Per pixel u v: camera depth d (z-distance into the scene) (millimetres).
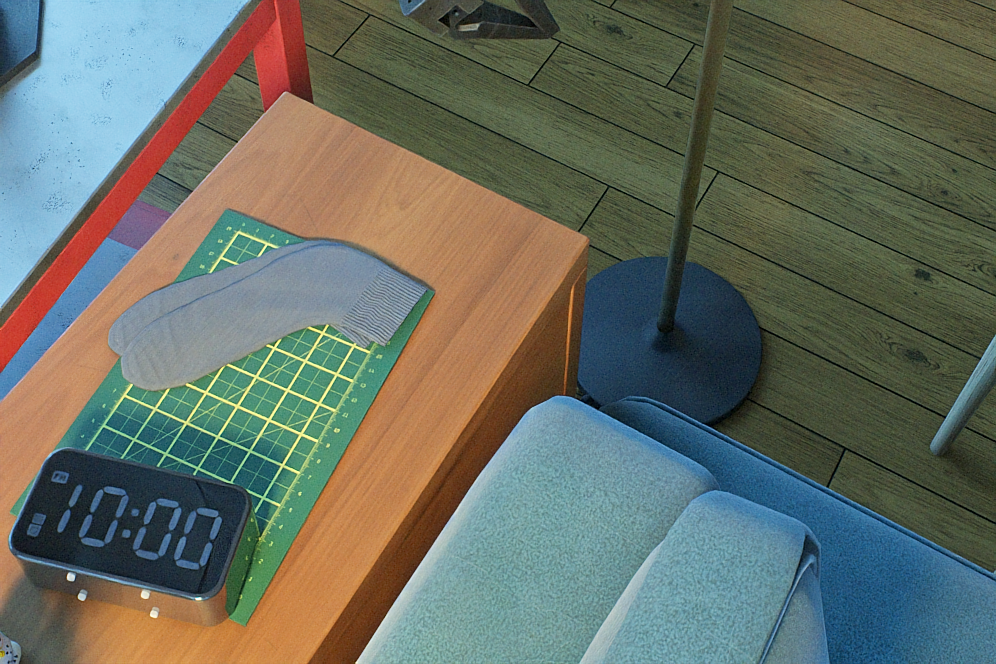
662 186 1978
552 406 825
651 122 2053
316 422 885
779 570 707
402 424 888
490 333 932
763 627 689
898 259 1903
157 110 1099
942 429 1680
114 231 1630
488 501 784
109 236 1625
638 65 2125
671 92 2091
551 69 2117
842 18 2195
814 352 1808
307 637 801
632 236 1921
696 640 686
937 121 2062
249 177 1013
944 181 1990
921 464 1710
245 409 890
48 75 1121
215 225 982
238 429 881
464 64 2121
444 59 2127
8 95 1107
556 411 821
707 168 2000
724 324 1809
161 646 797
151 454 870
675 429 1026
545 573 755
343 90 2084
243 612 807
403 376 910
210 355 911
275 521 843
